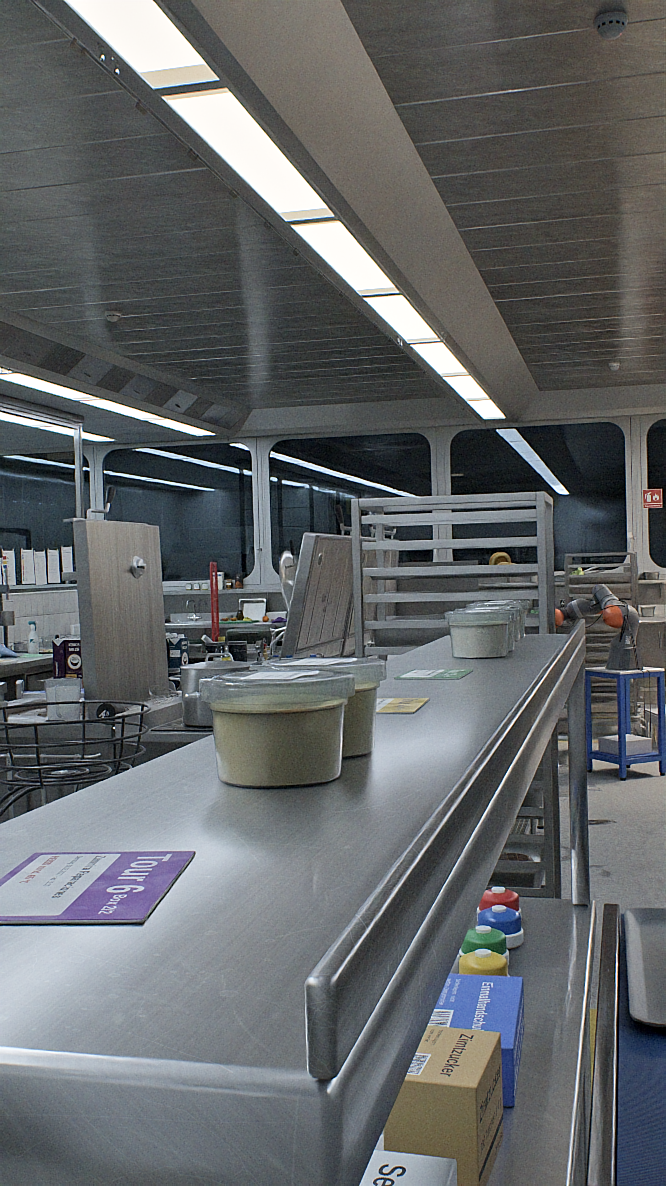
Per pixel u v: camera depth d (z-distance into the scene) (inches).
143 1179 11.61
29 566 410.60
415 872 15.34
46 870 19.13
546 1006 60.87
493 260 277.39
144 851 20.25
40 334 337.56
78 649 230.90
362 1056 12.16
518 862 137.38
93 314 323.54
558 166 212.67
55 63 164.45
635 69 171.61
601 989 66.74
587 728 324.09
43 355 349.33
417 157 205.19
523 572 137.07
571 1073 52.82
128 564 200.51
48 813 24.10
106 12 127.06
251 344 372.48
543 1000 61.71
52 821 23.30
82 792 26.32
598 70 171.57
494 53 165.01
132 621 200.80
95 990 13.77
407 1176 32.92
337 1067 11.16
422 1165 33.50
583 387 483.84
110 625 192.20
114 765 175.84
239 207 231.63
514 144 200.90
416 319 289.60
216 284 293.36
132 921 16.32
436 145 200.24
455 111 185.49
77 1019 12.89
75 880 18.45
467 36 159.29
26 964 14.76
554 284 303.13
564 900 79.82
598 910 196.58
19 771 58.63
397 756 30.11
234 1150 11.37
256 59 143.34
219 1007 13.12
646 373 452.16
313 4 144.29
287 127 161.92
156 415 451.08
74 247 256.87
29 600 401.82
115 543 195.87
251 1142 11.33
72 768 59.48
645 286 308.03
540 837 136.69
